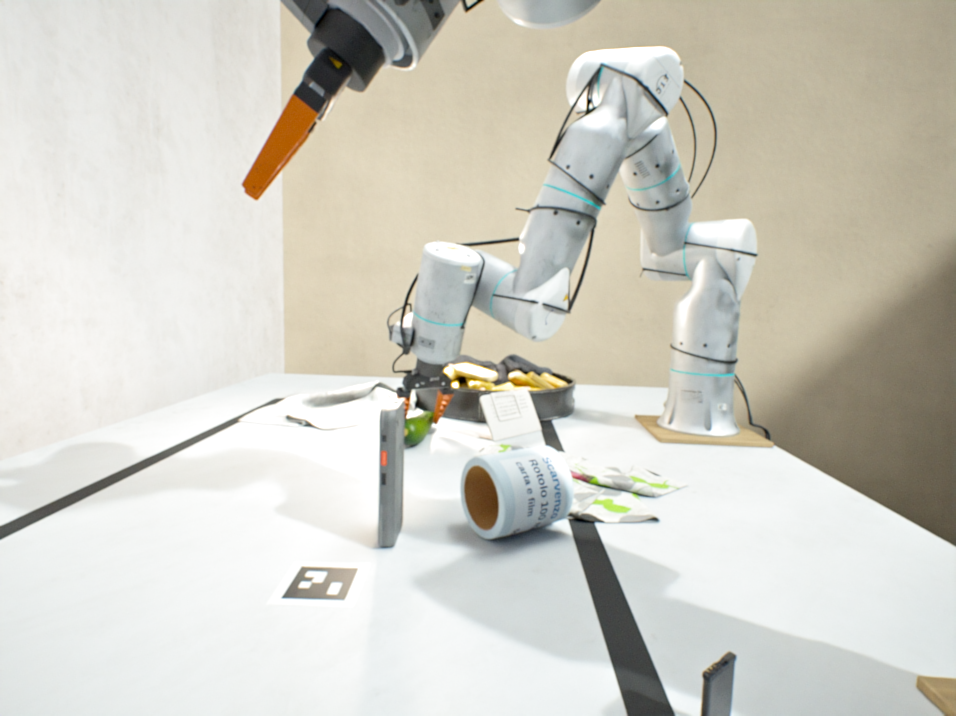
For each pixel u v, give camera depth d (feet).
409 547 1.927
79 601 1.549
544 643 1.415
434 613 1.534
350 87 1.488
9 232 3.210
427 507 2.290
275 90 6.603
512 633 1.453
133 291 4.265
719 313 3.444
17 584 1.629
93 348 3.880
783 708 1.214
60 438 3.625
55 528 2.005
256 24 6.080
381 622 1.486
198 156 5.065
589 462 2.978
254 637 1.409
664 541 2.031
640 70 2.580
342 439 3.303
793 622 1.541
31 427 3.403
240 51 5.755
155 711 1.157
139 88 4.256
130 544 1.896
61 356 3.608
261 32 6.202
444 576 1.736
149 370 4.485
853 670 1.348
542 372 4.677
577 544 1.985
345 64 1.347
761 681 1.298
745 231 3.353
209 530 2.020
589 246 3.015
